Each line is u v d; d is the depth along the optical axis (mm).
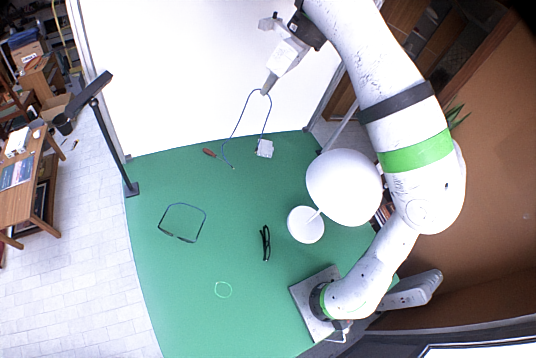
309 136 1181
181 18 442
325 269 798
